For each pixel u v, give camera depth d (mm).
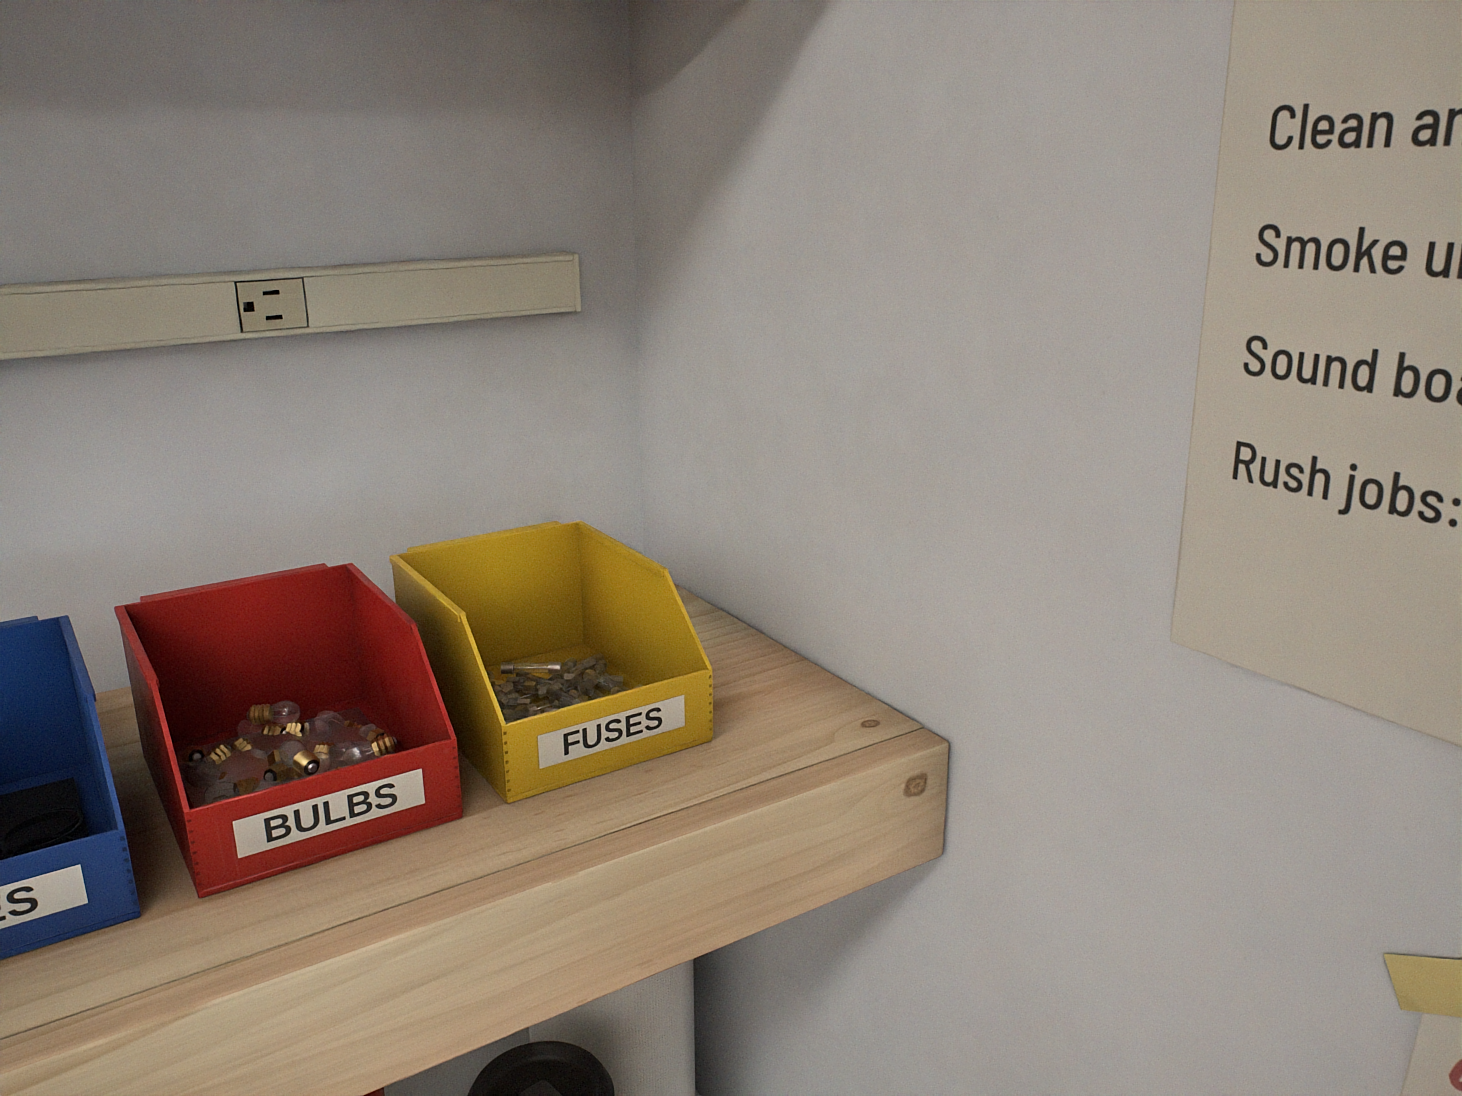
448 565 619
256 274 616
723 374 689
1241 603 426
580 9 689
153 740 499
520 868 473
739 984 809
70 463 609
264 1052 417
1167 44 412
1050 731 519
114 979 412
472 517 738
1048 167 465
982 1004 593
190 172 603
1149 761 476
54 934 429
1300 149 378
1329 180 372
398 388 691
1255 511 415
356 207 651
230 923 441
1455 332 349
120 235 594
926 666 582
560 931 474
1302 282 386
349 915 446
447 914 446
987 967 584
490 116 678
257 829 460
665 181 704
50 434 601
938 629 569
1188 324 425
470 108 670
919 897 620
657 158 707
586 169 717
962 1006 606
